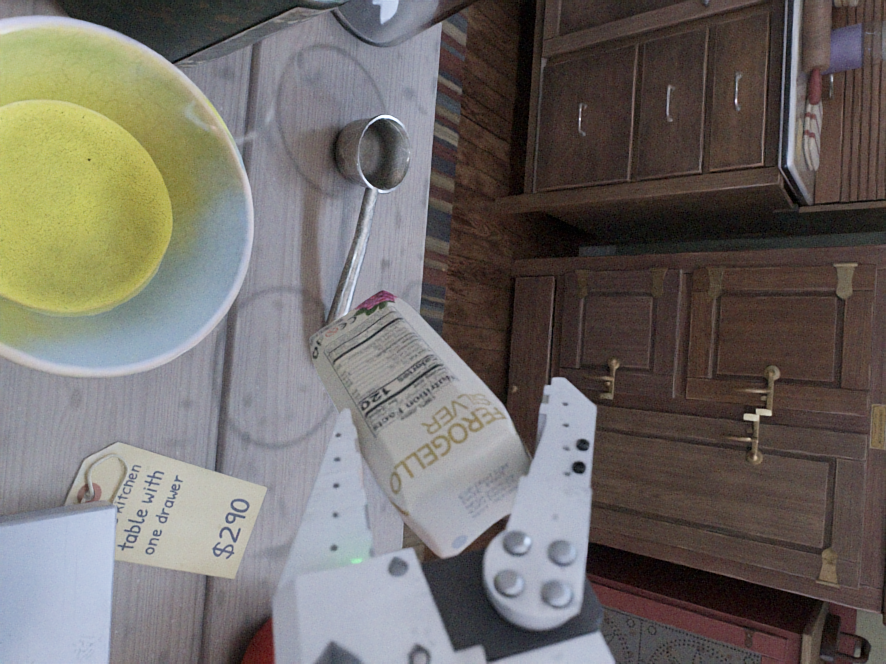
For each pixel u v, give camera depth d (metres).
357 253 0.362
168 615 0.299
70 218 0.226
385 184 0.382
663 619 1.693
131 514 0.282
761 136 1.447
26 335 0.202
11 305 0.211
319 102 0.362
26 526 0.236
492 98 1.891
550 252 2.222
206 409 0.312
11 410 0.244
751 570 1.515
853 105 1.612
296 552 0.146
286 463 0.353
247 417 0.331
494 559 0.132
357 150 0.349
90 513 0.254
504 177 1.961
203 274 0.252
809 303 1.465
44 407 0.253
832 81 1.616
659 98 1.607
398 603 0.128
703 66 1.542
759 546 1.489
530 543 0.135
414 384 0.198
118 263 0.240
